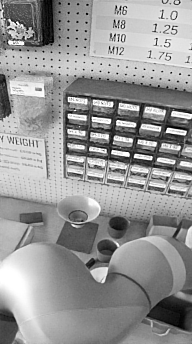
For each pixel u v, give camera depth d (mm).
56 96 816
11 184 1184
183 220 1049
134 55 669
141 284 377
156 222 1084
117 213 1166
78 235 1082
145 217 1145
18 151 1018
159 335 759
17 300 335
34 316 307
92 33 649
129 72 711
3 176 1156
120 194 1074
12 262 386
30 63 752
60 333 291
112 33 639
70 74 752
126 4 583
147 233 1087
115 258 452
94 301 330
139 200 1075
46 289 328
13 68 774
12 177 1147
